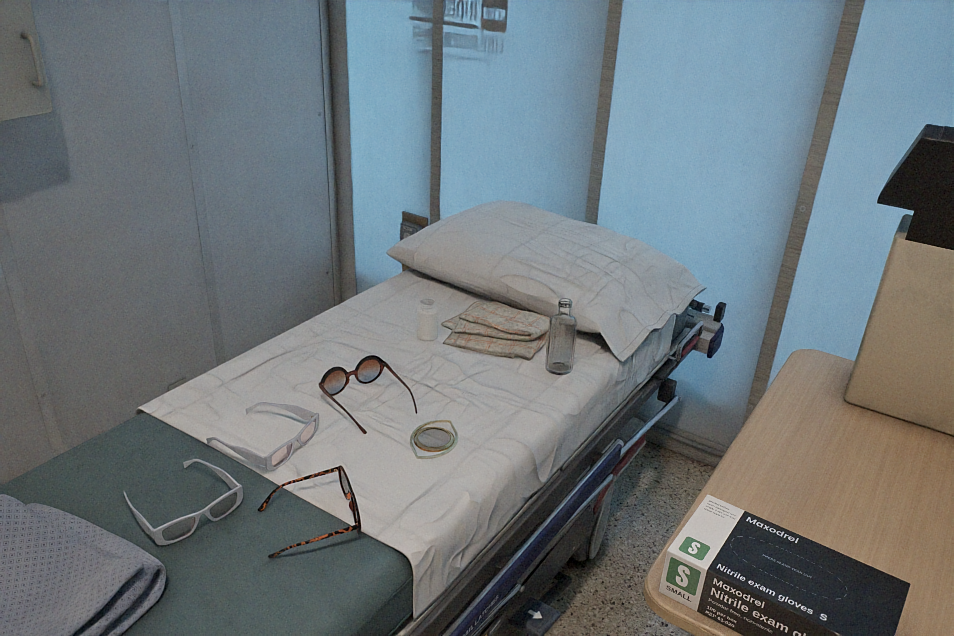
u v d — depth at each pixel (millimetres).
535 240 1938
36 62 1685
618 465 1971
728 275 2184
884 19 1752
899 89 1787
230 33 2329
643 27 2059
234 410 1460
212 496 1255
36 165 1968
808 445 1214
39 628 977
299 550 1160
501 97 2378
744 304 2189
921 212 1152
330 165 2846
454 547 1253
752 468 1157
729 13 1929
